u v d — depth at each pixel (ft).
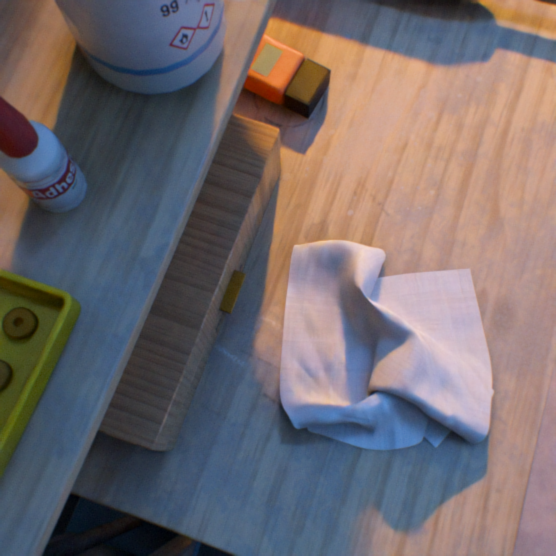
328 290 1.981
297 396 1.886
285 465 1.849
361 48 2.225
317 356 1.918
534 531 4.436
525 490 1.826
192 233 1.761
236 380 1.917
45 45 1.054
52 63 1.045
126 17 0.848
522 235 2.031
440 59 2.208
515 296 1.977
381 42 2.230
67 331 0.902
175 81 0.997
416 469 1.842
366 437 1.862
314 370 1.911
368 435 1.863
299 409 1.790
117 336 0.922
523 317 1.959
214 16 0.952
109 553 2.285
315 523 1.806
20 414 0.851
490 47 2.216
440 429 1.867
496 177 2.087
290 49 2.132
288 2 2.279
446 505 1.815
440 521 1.804
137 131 1.012
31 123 0.860
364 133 2.138
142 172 0.993
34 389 0.864
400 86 2.183
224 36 1.036
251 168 1.812
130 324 0.927
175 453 1.862
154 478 1.845
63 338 0.897
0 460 0.843
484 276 1.996
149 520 1.816
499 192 2.072
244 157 1.822
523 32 2.229
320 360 1.915
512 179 2.084
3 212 0.977
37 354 0.907
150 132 1.011
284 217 2.060
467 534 1.795
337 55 2.220
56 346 0.884
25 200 0.982
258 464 1.850
